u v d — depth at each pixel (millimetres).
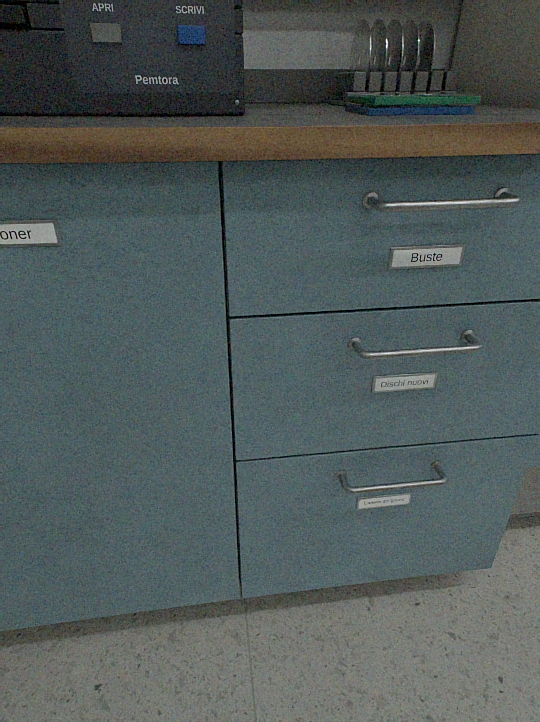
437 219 565
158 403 642
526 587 1021
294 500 772
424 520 841
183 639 923
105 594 825
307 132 472
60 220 508
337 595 1001
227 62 567
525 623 954
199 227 531
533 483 1013
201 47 557
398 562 893
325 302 600
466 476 798
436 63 1027
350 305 607
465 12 946
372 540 850
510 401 726
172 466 701
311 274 578
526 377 707
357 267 581
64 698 839
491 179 549
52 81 554
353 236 561
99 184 496
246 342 613
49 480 683
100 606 839
